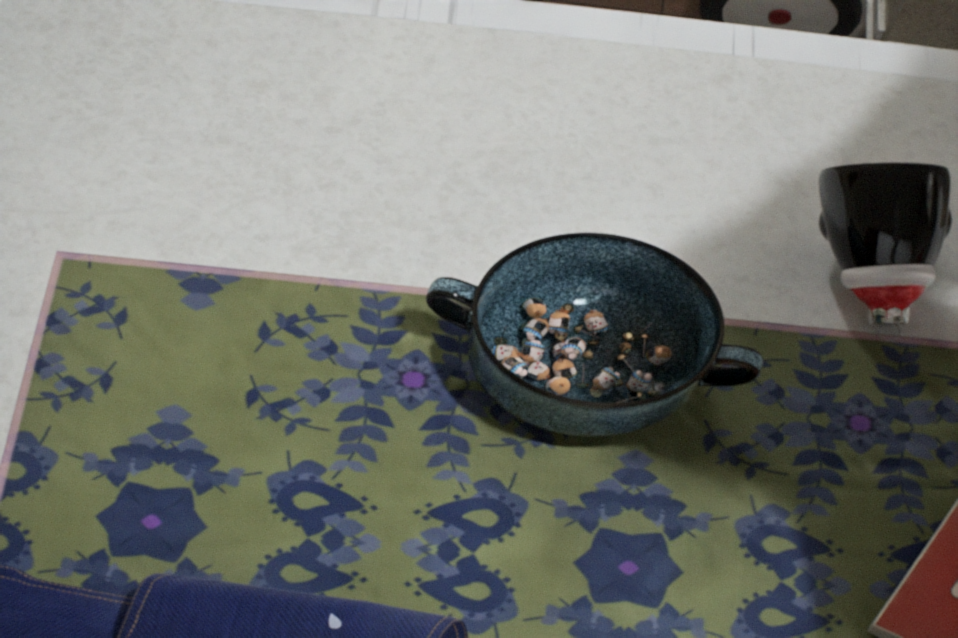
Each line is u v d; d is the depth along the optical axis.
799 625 1.024
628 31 1.250
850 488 1.073
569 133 1.195
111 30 1.208
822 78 1.239
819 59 1.252
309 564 1.018
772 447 1.083
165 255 1.118
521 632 1.007
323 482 1.045
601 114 1.205
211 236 1.128
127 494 1.030
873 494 1.072
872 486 1.075
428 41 1.225
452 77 1.211
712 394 1.099
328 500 1.040
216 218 1.135
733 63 1.239
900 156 1.209
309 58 1.209
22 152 1.149
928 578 1.032
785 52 1.253
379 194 1.156
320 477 1.047
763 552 1.046
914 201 1.100
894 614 1.018
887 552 1.053
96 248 1.116
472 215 1.153
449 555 1.028
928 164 1.105
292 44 1.214
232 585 0.976
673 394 1.024
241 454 1.050
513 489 1.054
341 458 1.054
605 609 1.019
